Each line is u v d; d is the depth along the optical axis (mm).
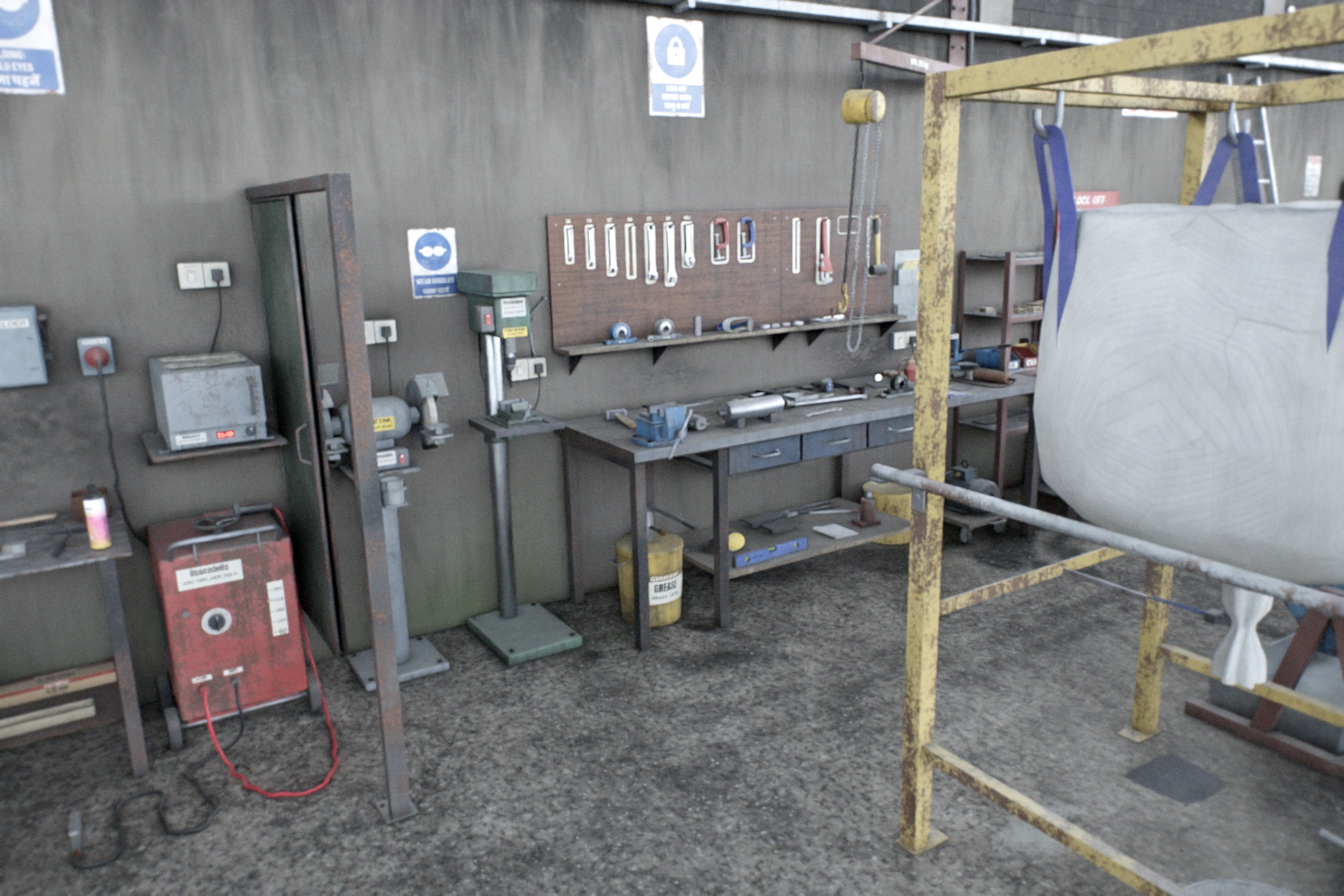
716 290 4808
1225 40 1763
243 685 3435
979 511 5297
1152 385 2107
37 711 3227
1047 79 2080
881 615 4404
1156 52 1873
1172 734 3370
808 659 3994
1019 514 2106
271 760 3345
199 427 3224
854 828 2903
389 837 2914
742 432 4150
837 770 3204
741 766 3240
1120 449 2196
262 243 3538
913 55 4730
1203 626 4211
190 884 2729
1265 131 6892
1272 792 3029
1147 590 3281
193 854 2858
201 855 2853
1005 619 4330
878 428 4615
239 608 3380
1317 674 3762
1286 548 1963
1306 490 1903
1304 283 1859
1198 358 2020
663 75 4458
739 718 3545
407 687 3839
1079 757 3244
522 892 2664
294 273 3132
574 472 4488
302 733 3515
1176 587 4639
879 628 4270
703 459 4350
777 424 4287
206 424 3234
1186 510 2100
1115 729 3410
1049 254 2444
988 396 4913
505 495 4242
